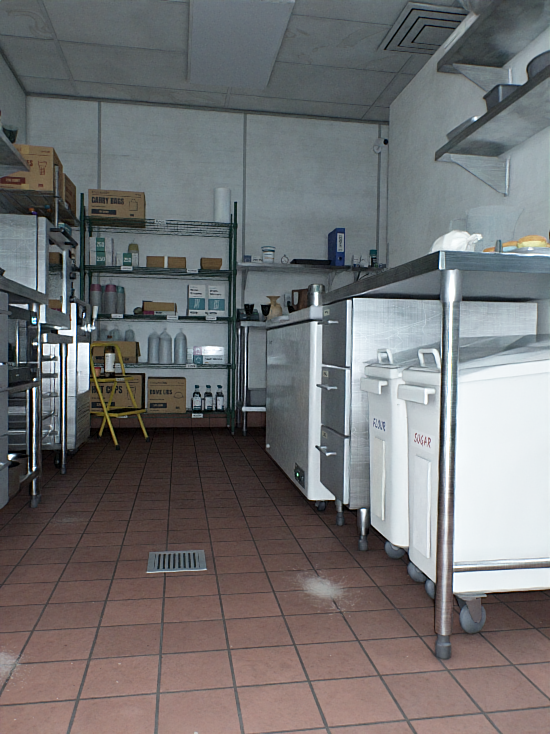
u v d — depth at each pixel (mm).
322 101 4959
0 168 3596
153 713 1109
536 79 1702
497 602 1625
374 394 1872
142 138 5033
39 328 2328
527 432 1408
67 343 3170
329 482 2187
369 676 1246
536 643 1398
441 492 1313
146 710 1118
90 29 3889
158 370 5116
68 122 4931
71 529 2220
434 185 3019
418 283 1671
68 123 4931
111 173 5000
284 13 3622
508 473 1406
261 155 5204
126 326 5060
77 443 3341
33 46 4120
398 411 1711
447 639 1324
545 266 1323
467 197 2671
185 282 5130
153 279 5085
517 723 1095
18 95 4643
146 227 5062
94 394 4603
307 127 5263
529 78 1795
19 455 2436
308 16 3695
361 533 2027
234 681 1220
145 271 4619
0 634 1404
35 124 4889
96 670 1253
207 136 5122
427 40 3911
